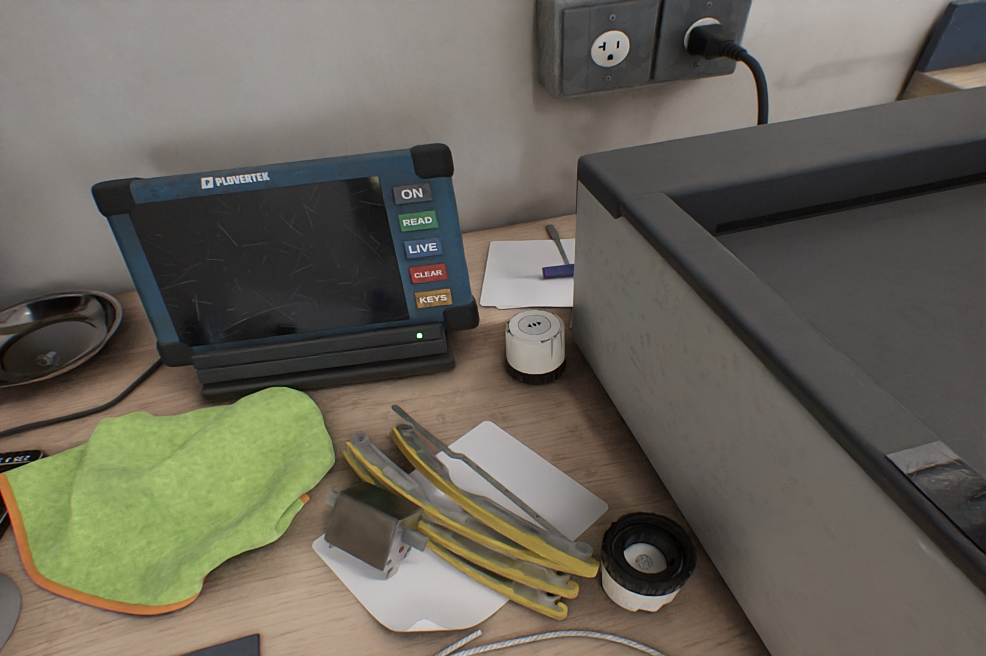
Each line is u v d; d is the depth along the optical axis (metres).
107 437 0.471
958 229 0.387
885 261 0.363
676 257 0.314
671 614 0.372
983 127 0.401
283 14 0.506
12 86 0.501
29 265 0.630
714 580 0.386
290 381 0.524
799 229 0.404
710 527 0.371
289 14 0.507
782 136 0.411
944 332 0.304
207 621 0.386
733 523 0.338
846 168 0.386
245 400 0.500
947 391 0.271
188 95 0.537
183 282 0.492
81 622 0.391
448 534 0.401
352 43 0.536
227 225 0.477
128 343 0.604
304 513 0.442
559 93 0.563
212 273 0.491
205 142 0.574
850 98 0.712
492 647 0.361
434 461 0.445
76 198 0.586
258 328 0.514
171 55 0.510
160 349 0.513
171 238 0.477
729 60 0.571
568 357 0.550
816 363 0.248
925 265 0.356
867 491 0.221
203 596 0.399
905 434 0.219
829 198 0.404
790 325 0.267
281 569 0.410
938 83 0.669
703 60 0.564
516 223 0.741
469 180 0.677
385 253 0.499
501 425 0.494
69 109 0.524
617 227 0.376
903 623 0.224
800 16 0.617
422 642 0.368
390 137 0.614
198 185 0.464
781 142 0.404
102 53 0.497
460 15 0.539
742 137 0.413
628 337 0.414
